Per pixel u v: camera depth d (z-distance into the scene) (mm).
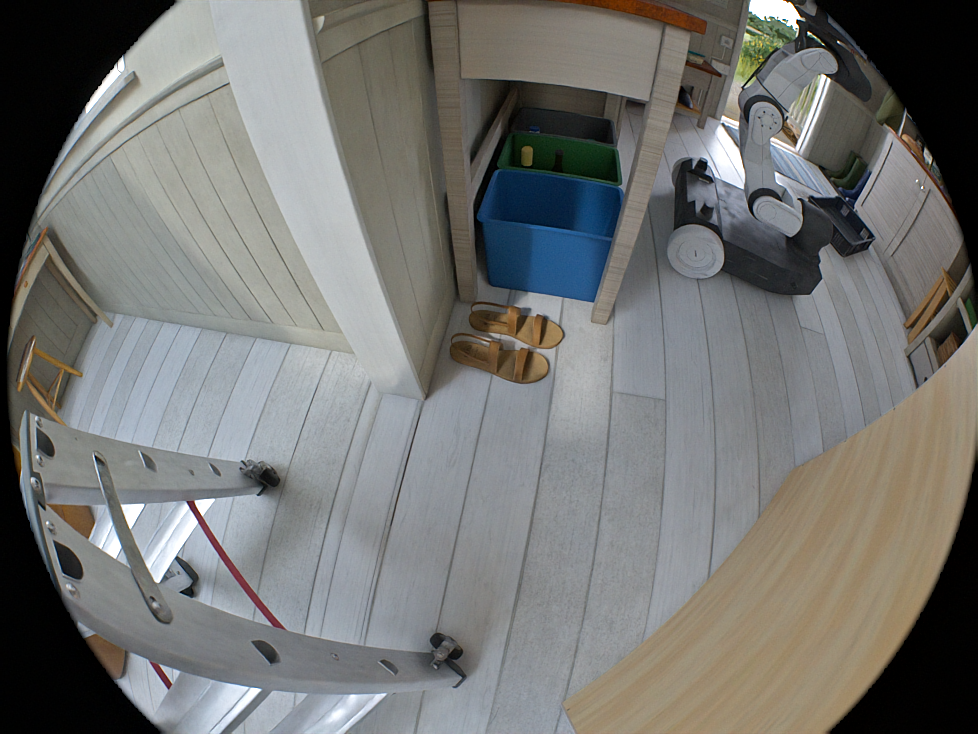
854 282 1230
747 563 625
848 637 187
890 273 1269
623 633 684
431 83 562
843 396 942
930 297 843
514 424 934
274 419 939
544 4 376
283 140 345
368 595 734
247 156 469
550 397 968
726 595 578
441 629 702
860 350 1036
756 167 892
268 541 780
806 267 1002
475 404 960
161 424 920
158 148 417
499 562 778
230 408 953
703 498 827
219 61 280
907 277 1078
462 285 1042
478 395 972
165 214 592
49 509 100
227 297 889
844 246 1271
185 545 743
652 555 770
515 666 658
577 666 651
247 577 726
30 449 101
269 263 730
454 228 861
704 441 898
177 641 160
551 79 507
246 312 947
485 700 614
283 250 686
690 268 1146
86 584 100
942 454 206
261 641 274
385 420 941
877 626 150
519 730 571
